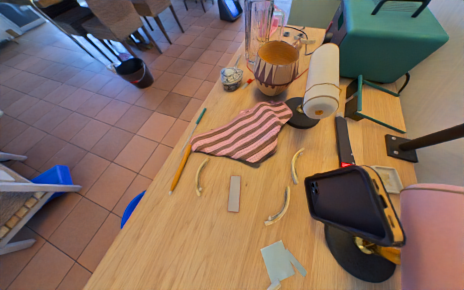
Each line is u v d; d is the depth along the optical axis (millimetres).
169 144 1171
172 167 291
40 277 794
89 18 1489
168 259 218
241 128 303
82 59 1896
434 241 113
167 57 1804
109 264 219
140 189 1003
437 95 288
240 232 229
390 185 247
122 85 1581
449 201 117
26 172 1120
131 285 205
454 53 282
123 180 1042
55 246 865
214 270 208
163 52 1867
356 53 315
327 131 312
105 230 890
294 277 200
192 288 200
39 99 1544
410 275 117
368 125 313
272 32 517
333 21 409
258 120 301
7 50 2143
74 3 1572
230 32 2026
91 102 1473
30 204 824
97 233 884
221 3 2000
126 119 1331
